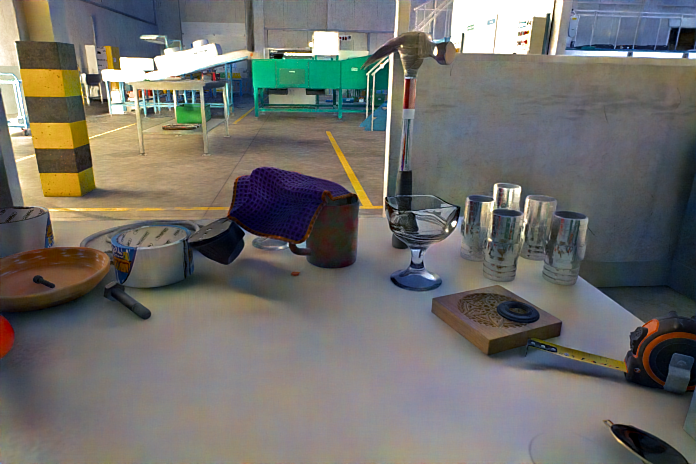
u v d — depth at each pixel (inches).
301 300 22.79
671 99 83.47
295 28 901.13
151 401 15.63
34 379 16.63
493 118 81.47
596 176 86.73
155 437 14.10
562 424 14.95
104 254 25.05
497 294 22.25
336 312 21.71
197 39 891.64
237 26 891.22
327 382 16.77
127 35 719.51
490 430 14.64
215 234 24.24
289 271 26.10
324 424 14.76
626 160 86.30
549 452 13.83
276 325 20.49
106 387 16.28
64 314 21.07
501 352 18.80
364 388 16.49
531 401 15.99
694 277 88.88
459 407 15.63
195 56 406.00
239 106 572.38
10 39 424.65
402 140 27.93
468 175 84.29
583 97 81.83
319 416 15.10
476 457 13.59
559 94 81.26
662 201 89.65
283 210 26.53
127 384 16.46
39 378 16.69
